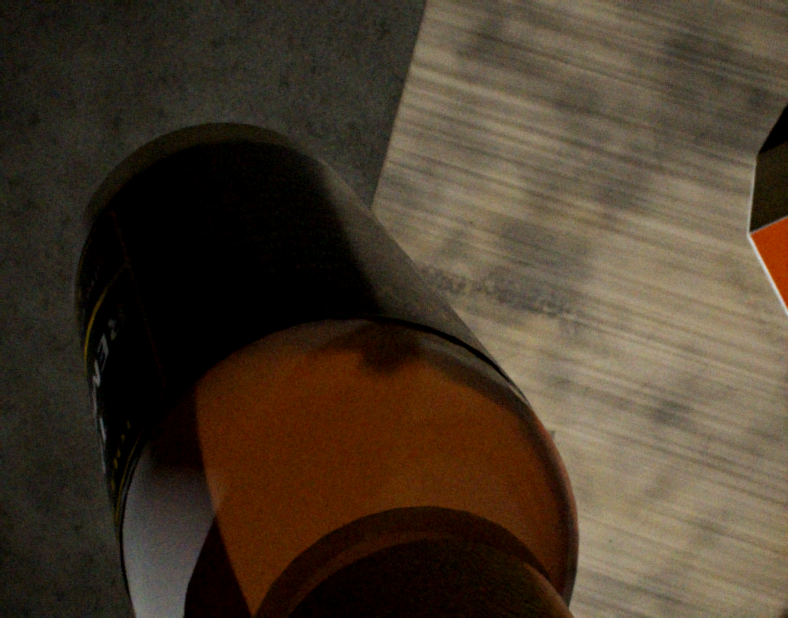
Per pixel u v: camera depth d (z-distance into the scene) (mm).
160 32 1529
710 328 568
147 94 1551
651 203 559
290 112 1525
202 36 1521
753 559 591
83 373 1659
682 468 586
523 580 158
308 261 211
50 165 1595
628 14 541
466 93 562
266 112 1530
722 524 590
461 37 556
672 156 553
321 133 1525
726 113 544
